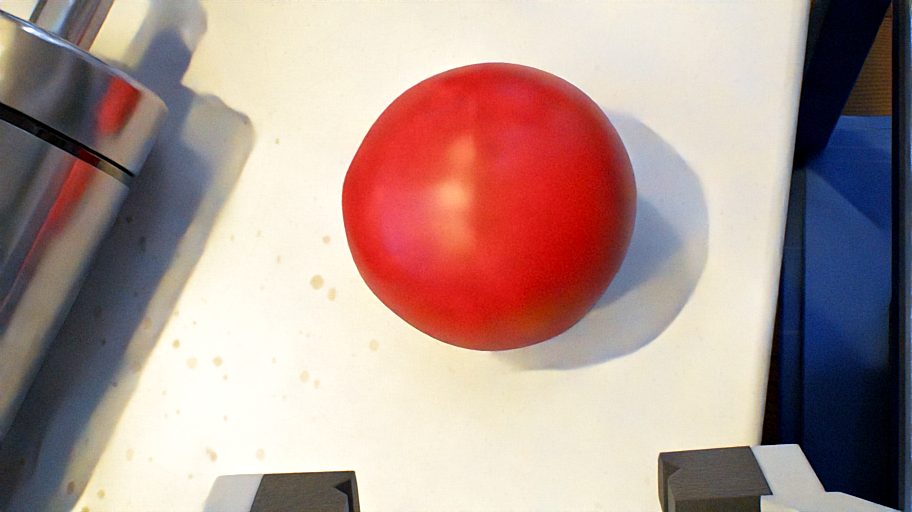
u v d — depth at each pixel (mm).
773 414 1223
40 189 318
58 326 338
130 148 333
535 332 315
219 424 354
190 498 352
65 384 360
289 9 367
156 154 366
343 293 355
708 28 354
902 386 501
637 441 342
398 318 353
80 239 330
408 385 350
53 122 317
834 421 1002
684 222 348
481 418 347
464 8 362
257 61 366
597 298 320
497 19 361
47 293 327
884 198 1020
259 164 362
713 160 350
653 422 342
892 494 525
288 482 166
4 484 358
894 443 524
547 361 347
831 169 1027
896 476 518
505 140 304
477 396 348
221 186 363
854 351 1007
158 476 354
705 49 354
